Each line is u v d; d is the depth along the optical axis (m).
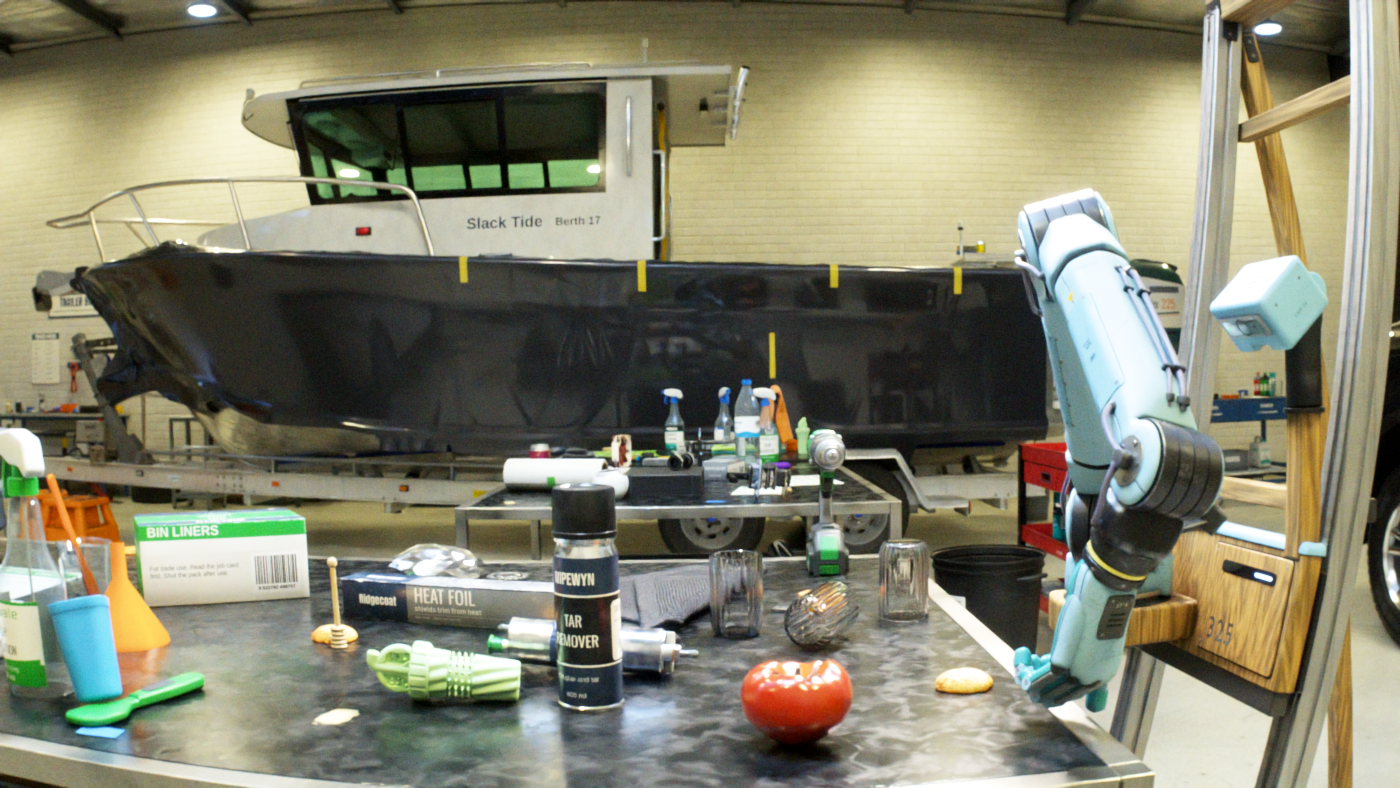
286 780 0.744
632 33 10.378
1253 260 10.426
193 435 10.203
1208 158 1.492
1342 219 10.459
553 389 6.362
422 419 6.391
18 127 10.248
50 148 10.249
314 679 1.043
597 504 0.982
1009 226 10.389
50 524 6.516
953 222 10.380
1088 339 0.905
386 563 1.808
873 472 6.408
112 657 0.871
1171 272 7.447
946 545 7.093
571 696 0.975
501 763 0.821
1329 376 10.411
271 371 6.486
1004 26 10.442
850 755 0.838
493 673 0.989
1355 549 1.048
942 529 7.872
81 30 10.095
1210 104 1.495
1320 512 1.078
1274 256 10.432
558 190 6.531
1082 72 10.444
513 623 1.102
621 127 6.566
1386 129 1.071
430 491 6.847
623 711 0.975
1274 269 1.031
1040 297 1.133
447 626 1.327
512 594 1.318
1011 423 6.442
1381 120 1.065
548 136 8.249
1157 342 0.861
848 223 10.363
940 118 10.405
